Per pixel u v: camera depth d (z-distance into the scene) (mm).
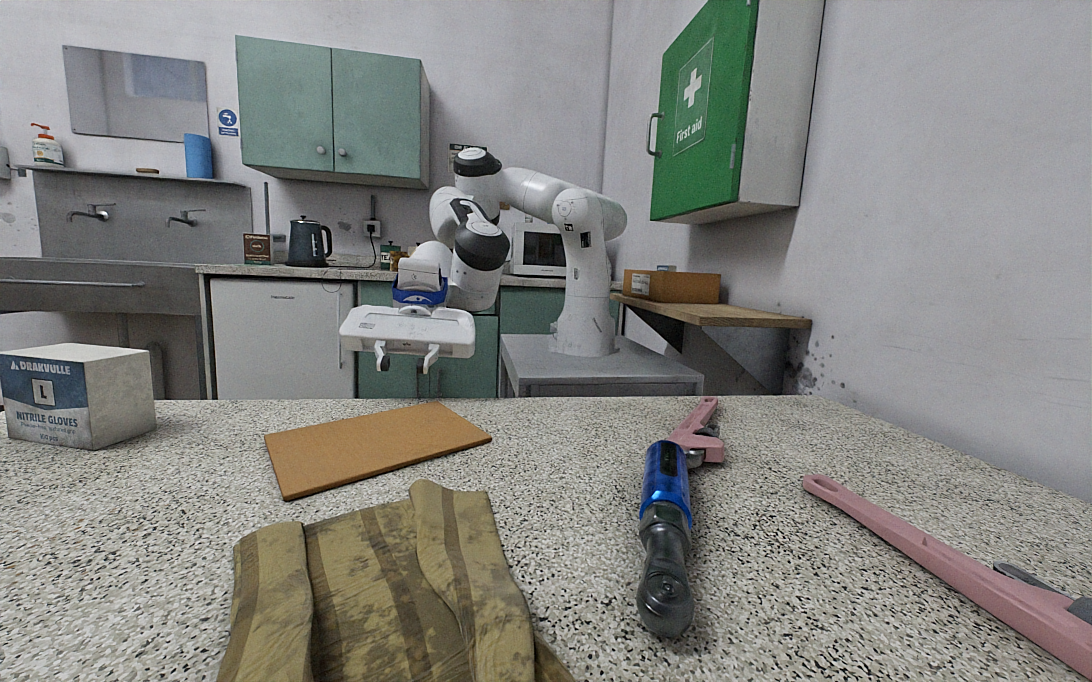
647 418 610
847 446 543
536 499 385
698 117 988
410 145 1961
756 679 224
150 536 311
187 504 352
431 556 291
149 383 480
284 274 1659
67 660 216
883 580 303
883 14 702
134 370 464
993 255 540
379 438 481
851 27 764
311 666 218
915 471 481
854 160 751
